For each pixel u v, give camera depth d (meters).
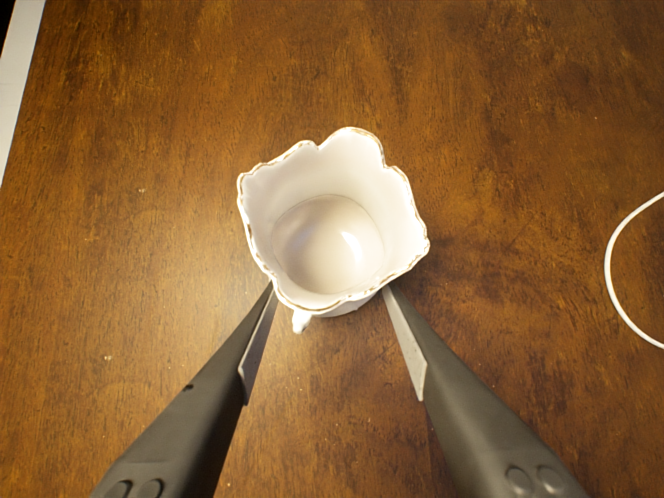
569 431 0.213
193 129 0.247
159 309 0.214
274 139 0.250
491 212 0.247
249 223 0.115
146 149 0.241
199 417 0.067
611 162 0.265
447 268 0.234
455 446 0.066
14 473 0.187
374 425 0.206
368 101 0.264
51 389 0.199
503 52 0.285
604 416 0.216
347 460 0.200
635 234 0.250
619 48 0.295
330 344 0.216
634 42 0.298
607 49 0.294
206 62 0.262
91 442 0.193
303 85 0.263
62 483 0.187
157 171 0.237
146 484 0.053
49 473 0.188
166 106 0.250
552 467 0.055
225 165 0.242
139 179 0.235
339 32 0.278
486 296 0.231
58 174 0.232
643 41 0.299
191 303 0.216
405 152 0.255
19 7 0.267
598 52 0.292
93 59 0.256
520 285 0.234
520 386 0.217
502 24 0.293
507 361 0.221
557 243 0.244
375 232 0.209
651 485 0.208
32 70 0.250
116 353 0.206
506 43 0.288
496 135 0.264
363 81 0.268
